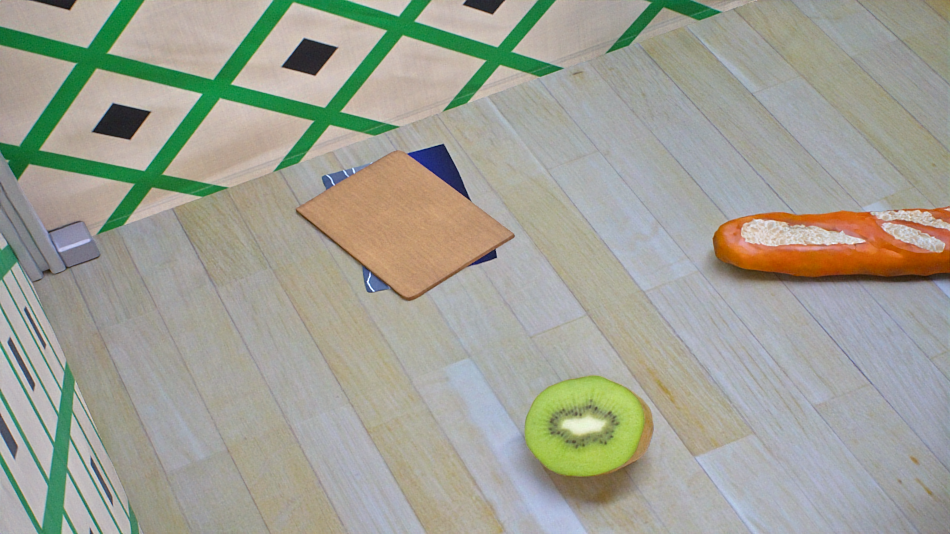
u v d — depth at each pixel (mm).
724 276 829
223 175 894
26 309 749
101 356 833
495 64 914
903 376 778
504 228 860
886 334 795
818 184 864
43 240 849
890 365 783
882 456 750
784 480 746
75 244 864
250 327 836
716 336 804
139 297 857
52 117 810
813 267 810
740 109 906
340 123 900
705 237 847
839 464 749
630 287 830
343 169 905
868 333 797
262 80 849
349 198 885
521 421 782
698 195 867
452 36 882
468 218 867
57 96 800
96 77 801
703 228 851
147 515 767
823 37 938
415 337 822
